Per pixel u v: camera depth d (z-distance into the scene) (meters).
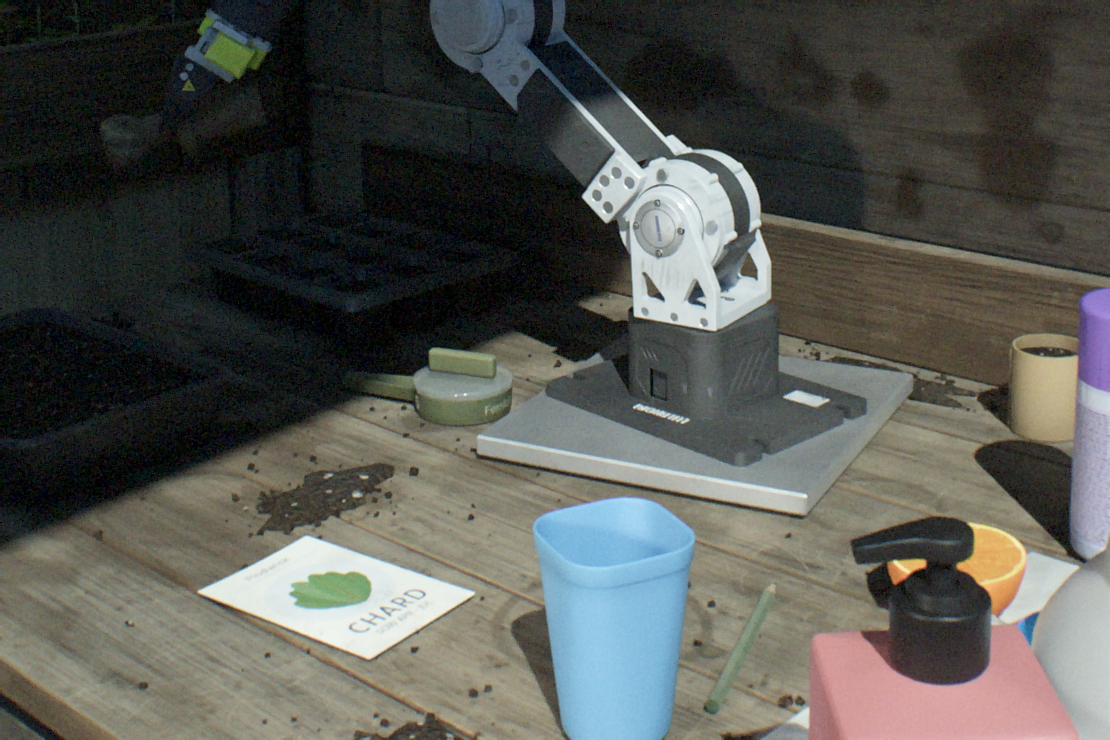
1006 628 0.593
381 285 1.320
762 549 0.944
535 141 1.519
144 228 1.642
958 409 1.143
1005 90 1.189
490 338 1.321
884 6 1.251
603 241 1.430
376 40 1.657
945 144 1.228
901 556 0.550
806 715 0.765
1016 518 0.970
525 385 1.216
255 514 1.003
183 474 1.062
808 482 0.991
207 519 0.995
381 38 1.657
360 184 1.697
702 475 1.006
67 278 1.582
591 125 1.111
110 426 1.039
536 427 1.089
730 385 1.080
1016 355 1.091
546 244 1.477
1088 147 1.149
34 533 0.978
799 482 0.991
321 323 1.330
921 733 0.529
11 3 2.077
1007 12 1.182
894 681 0.552
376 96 1.666
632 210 1.090
